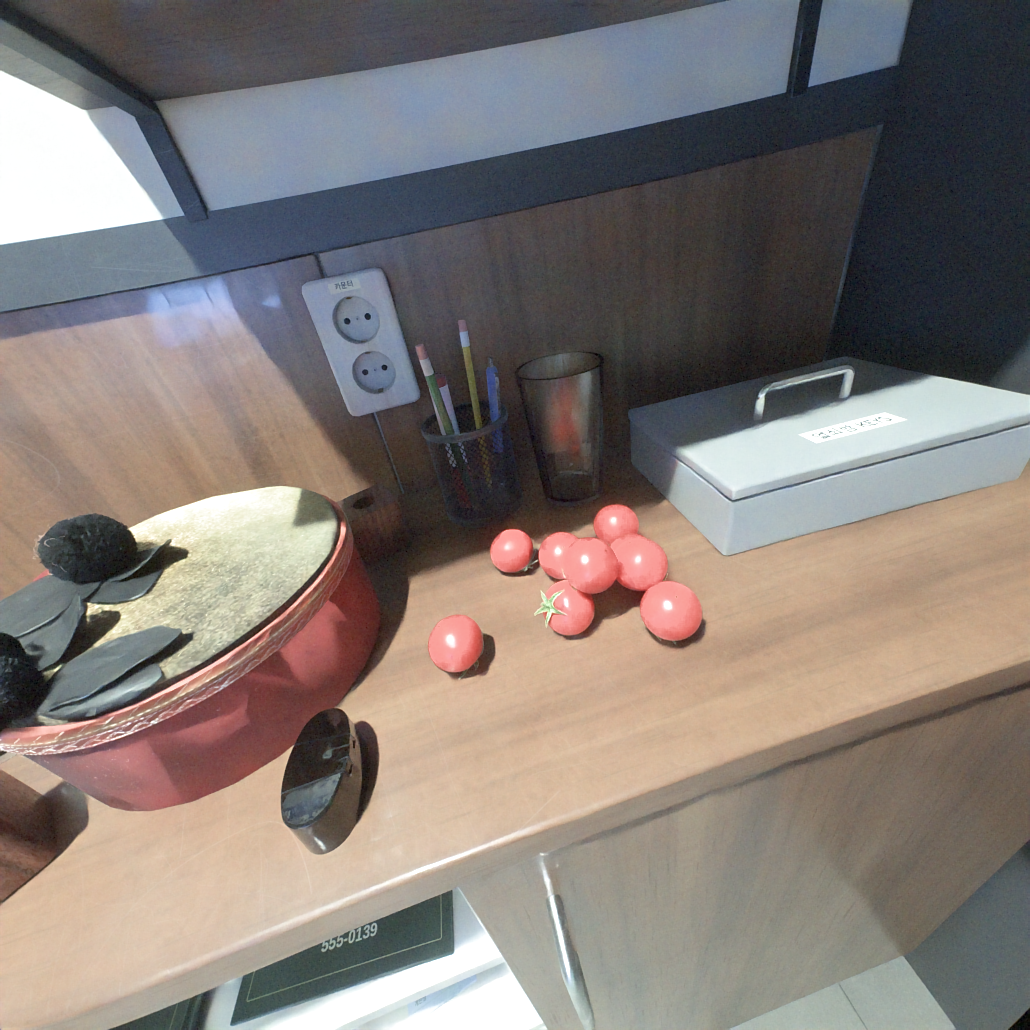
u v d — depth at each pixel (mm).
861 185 455
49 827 237
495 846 195
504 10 287
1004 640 231
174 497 448
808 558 303
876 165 443
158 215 342
